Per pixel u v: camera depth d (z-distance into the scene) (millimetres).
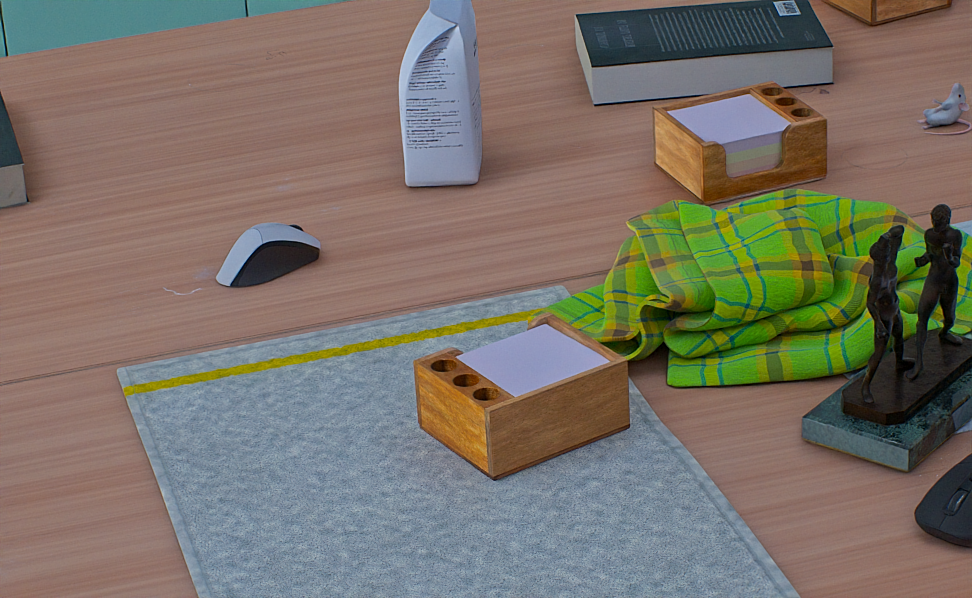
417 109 2445
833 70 2691
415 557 1913
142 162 2582
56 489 2035
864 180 2452
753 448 2031
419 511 1969
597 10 2877
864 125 2564
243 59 2808
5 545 1966
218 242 2411
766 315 2152
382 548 1927
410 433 2073
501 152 2554
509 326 2223
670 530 1926
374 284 2317
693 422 2072
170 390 2158
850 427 2004
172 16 4073
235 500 1998
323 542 1938
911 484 1971
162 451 2070
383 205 2461
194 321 2274
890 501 1951
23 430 2120
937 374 2046
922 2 2810
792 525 1930
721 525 1928
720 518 1936
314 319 2264
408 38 2835
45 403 2158
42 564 1939
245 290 2321
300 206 2470
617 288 2208
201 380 2170
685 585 1860
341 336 2225
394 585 1882
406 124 2454
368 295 2299
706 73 2642
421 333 2222
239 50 2832
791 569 1878
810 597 1845
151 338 2250
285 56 2809
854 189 2435
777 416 2073
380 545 1930
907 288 2167
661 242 2240
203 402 2136
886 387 2033
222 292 2320
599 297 2230
